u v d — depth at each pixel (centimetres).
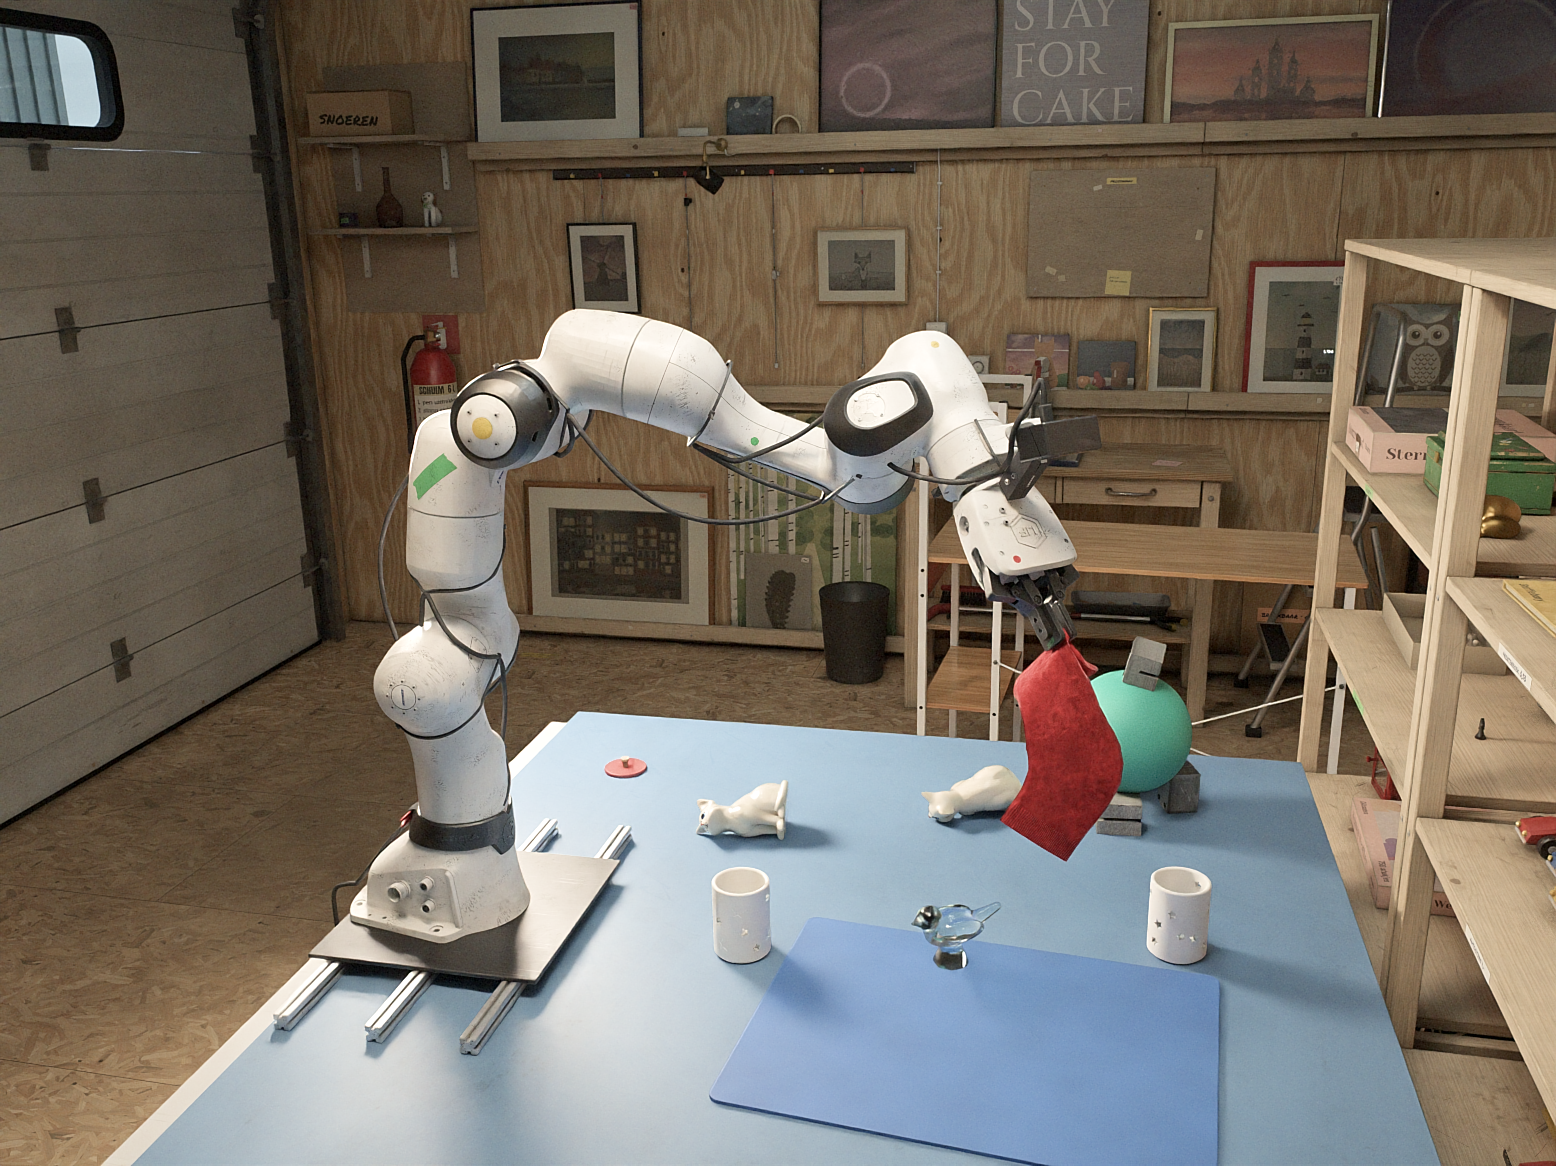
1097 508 447.3
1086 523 356.0
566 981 158.6
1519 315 400.5
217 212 428.2
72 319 369.6
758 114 433.8
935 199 431.6
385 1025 148.1
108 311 383.4
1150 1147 128.9
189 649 425.3
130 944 300.0
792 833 194.0
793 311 452.2
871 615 441.3
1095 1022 148.3
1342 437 245.1
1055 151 417.3
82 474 377.1
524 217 464.5
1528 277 141.6
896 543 464.2
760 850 189.2
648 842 192.1
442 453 149.3
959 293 438.1
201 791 377.0
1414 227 402.3
